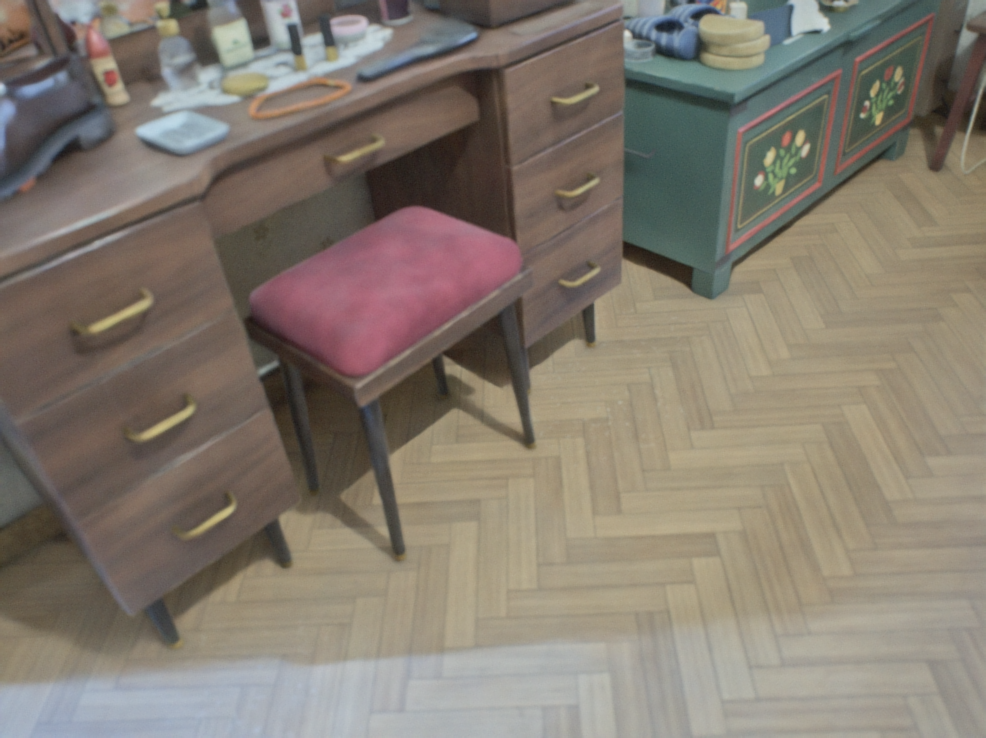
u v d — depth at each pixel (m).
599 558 1.363
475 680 1.209
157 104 1.157
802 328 1.800
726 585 1.300
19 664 1.299
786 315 1.842
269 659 1.267
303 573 1.392
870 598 1.260
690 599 1.286
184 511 1.142
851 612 1.244
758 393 1.647
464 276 1.243
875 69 2.029
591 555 1.369
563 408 1.663
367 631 1.291
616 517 1.428
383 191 1.651
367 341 1.136
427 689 1.205
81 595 1.396
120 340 0.973
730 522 1.398
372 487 1.535
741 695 1.156
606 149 1.487
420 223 1.355
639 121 1.807
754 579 1.305
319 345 1.154
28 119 0.970
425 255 1.270
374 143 1.157
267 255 1.604
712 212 1.784
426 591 1.341
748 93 1.619
